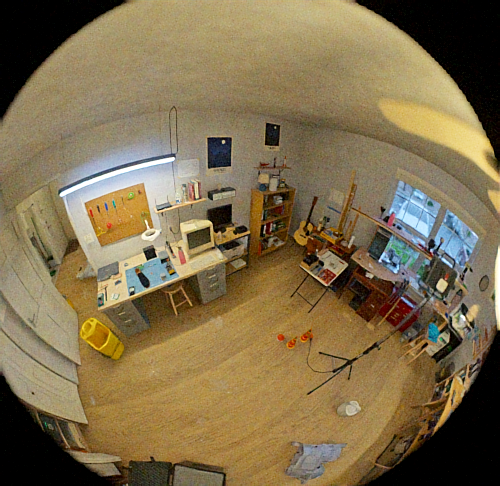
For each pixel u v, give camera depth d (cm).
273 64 40.2
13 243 57.5
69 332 130.9
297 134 253.5
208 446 78.5
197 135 171.7
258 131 212.3
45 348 70.2
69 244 332.5
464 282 68.5
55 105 19.4
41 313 85.6
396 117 19.1
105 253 173.8
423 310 149.6
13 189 46.9
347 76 33.2
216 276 211.7
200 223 193.6
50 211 243.3
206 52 30.4
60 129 50.1
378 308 175.3
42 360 53.0
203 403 122.6
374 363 140.5
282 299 243.0
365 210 221.3
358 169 205.9
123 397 105.9
